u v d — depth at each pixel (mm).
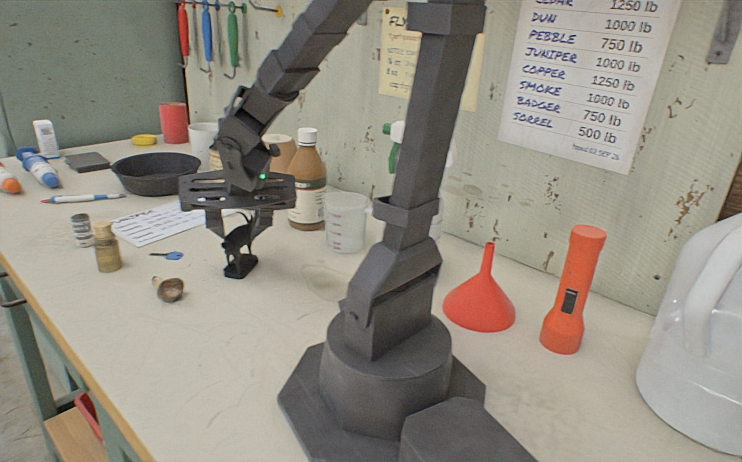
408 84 874
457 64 355
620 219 686
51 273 715
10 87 1158
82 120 1292
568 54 673
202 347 586
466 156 833
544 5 677
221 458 447
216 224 666
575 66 671
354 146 1013
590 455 471
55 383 1725
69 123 1272
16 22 1126
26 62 1164
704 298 419
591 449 477
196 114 1430
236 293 694
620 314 694
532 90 722
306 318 650
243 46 1182
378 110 941
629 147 652
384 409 444
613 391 552
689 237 632
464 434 414
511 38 723
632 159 653
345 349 464
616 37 627
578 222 730
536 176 756
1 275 918
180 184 638
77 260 753
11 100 1167
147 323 621
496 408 521
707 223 614
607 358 604
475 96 789
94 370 540
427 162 386
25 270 719
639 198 661
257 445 463
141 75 1361
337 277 748
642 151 643
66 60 1221
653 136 629
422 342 479
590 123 678
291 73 460
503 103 760
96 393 549
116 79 1318
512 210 801
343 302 523
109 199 972
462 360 589
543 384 557
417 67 352
